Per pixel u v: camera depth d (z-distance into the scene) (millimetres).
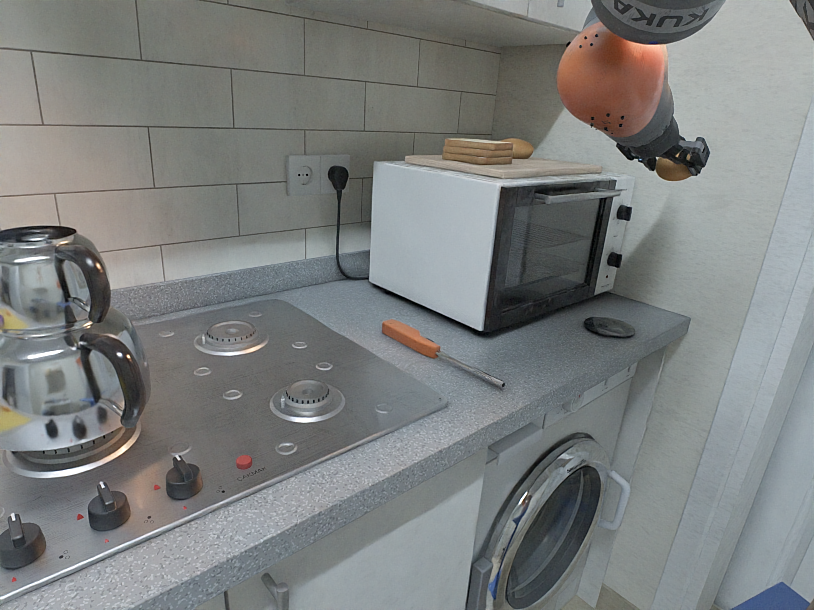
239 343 826
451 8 883
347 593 640
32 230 534
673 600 1264
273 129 1009
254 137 988
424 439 645
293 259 1129
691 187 1070
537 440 916
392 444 631
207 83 902
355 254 1216
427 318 1020
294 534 505
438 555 760
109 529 467
